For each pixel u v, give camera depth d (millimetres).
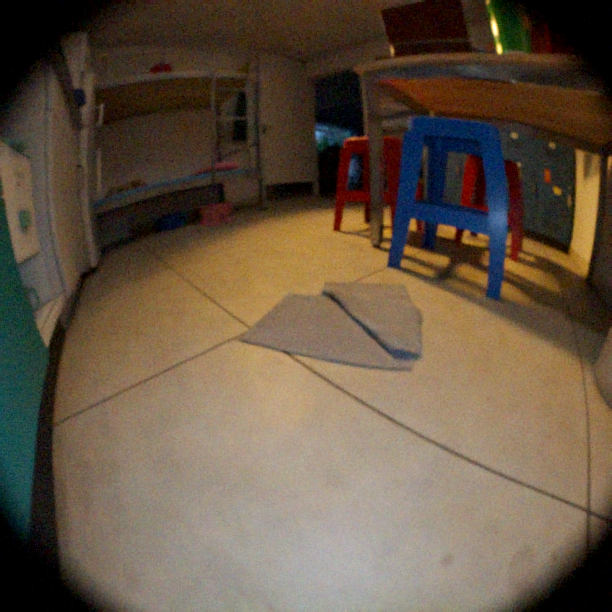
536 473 142
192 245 1130
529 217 1335
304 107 2804
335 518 167
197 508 166
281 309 508
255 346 408
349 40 1756
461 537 118
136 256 1102
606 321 355
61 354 360
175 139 2031
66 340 412
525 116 503
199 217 2343
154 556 101
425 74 455
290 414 285
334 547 138
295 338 419
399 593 83
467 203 930
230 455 231
